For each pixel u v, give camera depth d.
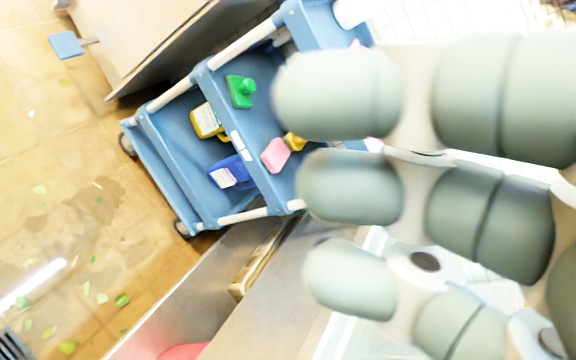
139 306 1.112
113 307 1.043
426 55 0.066
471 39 0.062
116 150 1.188
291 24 0.655
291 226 1.272
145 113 0.997
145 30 0.905
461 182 0.080
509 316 0.084
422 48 0.066
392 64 0.071
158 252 1.220
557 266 0.059
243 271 1.186
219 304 1.108
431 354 0.088
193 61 1.339
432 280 0.092
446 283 0.091
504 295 1.067
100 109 1.174
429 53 0.066
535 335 0.073
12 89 0.950
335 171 0.094
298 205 0.898
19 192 0.910
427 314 0.088
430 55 0.066
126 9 0.901
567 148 0.050
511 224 0.070
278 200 0.907
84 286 0.990
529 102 0.052
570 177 0.053
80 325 0.950
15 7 0.993
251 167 0.895
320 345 0.504
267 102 1.037
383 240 0.769
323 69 0.074
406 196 0.091
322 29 0.772
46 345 0.861
